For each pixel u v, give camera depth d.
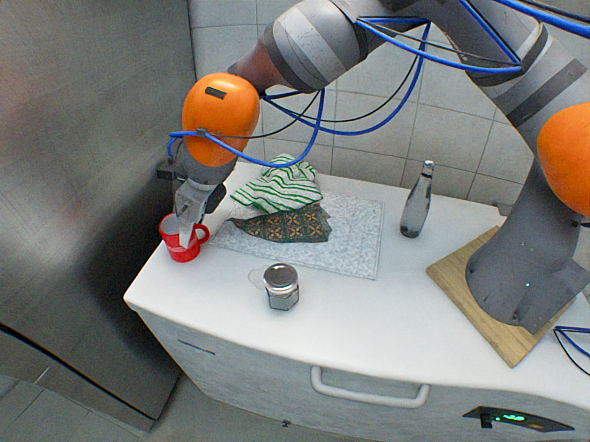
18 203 0.452
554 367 0.486
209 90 0.425
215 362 0.755
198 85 0.437
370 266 0.709
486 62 0.358
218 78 0.432
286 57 0.404
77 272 0.625
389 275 0.694
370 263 0.716
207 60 0.945
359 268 0.705
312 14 0.375
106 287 0.737
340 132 0.532
